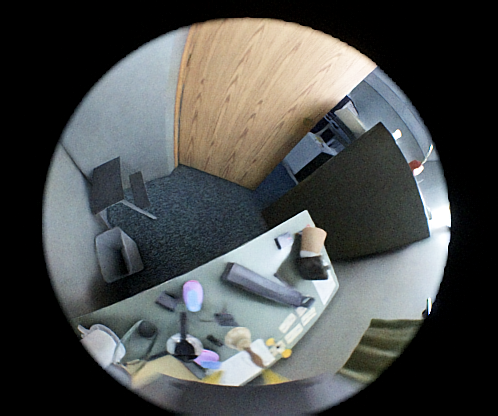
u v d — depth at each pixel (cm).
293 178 174.5
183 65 33.4
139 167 81.3
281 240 45.2
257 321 34.6
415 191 27.5
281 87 48.1
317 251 43.6
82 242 36.6
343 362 18.0
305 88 44.7
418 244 30.0
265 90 51.8
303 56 27.1
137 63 16.5
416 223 29.9
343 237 74.3
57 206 19.0
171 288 28.9
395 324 13.5
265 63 35.9
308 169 172.9
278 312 38.3
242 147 96.2
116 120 36.6
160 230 96.5
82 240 37.0
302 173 181.1
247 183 137.9
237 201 136.0
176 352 16.9
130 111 38.5
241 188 143.5
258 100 58.7
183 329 20.0
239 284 32.2
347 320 33.8
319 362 23.3
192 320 27.9
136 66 17.7
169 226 100.8
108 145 45.5
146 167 86.6
